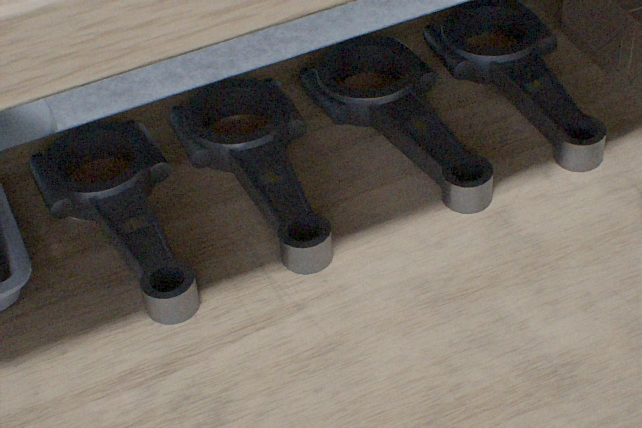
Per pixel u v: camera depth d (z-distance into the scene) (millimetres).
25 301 721
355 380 660
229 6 329
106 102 2040
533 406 638
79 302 717
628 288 695
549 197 755
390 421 638
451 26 855
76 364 682
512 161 782
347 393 653
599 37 833
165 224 762
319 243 706
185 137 794
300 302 705
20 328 705
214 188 784
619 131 797
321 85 819
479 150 793
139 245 721
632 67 806
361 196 768
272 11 336
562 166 772
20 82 316
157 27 323
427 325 685
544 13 902
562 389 645
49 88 321
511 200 756
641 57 791
